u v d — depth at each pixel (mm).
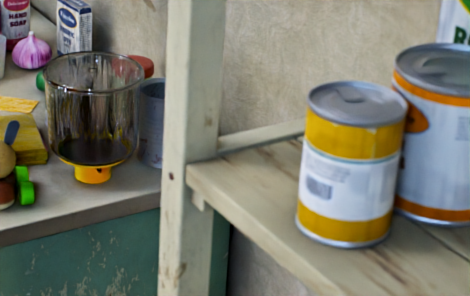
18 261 1500
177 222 1044
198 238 1060
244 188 979
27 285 1524
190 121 999
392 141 874
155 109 1582
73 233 1530
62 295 1563
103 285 1595
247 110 1601
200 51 974
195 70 979
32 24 2067
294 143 1060
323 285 867
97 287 1590
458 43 1026
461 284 869
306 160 898
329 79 1426
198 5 953
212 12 964
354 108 885
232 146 1047
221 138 1059
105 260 1578
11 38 1937
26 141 1615
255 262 1664
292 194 975
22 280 1516
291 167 1018
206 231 1061
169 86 1006
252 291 1688
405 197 946
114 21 1892
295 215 945
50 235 1511
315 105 885
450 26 1028
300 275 891
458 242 923
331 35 1405
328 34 1410
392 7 1299
